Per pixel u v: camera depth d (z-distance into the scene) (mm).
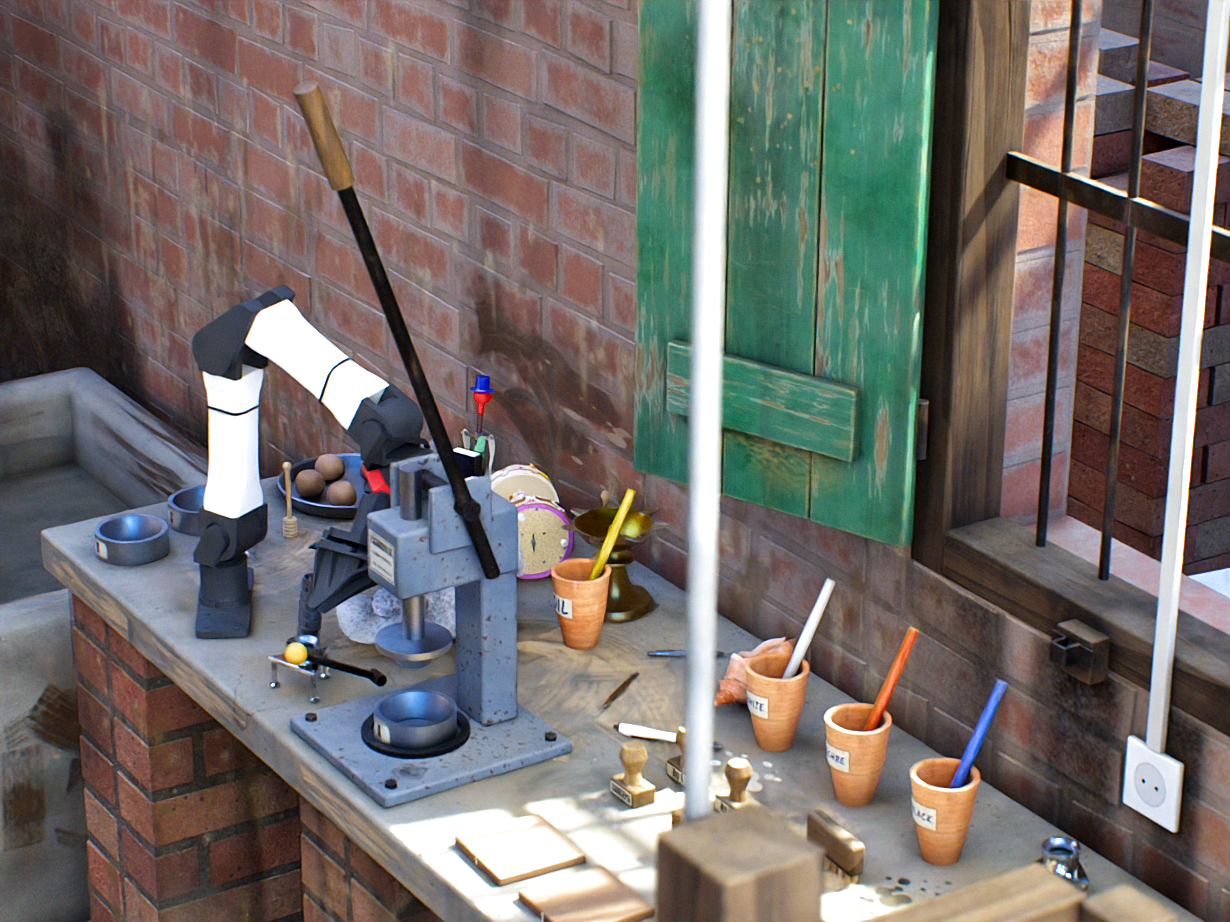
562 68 4037
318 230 4780
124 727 4133
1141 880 3340
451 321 4457
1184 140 5215
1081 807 3406
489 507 3463
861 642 3717
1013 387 3595
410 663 3513
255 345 3722
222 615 3891
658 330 3627
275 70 4788
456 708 3565
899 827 3408
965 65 3310
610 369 4095
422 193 4452
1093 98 3514
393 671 3768
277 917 4291
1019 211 3506
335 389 3683
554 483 4296
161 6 5117
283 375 4999
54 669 4613
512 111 4178
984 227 3399
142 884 4202
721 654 3810
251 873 4239
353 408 3668
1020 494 3662
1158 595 3500
